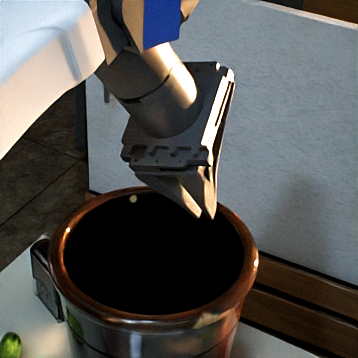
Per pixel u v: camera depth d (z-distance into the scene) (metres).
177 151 0.628
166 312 0.948
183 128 0.627
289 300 1.588
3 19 0.468
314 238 1.488
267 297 1.602
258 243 1.560
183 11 0.583
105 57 0.508
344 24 1.239
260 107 1.386
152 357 0.747
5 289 1.014
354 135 1.330
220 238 0.848
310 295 1.546
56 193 2.384
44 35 0.461
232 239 0.826
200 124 0.626
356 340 1.554
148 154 0.641
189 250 0.889
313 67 1.296
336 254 1.485
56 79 0.483
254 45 1.325
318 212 1.451
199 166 0.629
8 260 2.147
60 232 0.797
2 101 0.452
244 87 1.379
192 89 0.618
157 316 0.714
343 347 1.580
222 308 0.728
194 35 1.368
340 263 1.492
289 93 1.344
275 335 1.661
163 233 0.887
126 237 0.883
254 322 1.677
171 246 0.895
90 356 0.780
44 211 2.315
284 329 1.629
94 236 0.854
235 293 0.741
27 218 2.288
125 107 0.611
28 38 0.459
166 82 0.590
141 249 0.898
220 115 0.655
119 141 1.583
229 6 1.307
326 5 2.423
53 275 0.753
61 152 2.552
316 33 1.261
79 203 2.351
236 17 1.312
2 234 2.229
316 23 1.252
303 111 1.350
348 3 2.384
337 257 1.487
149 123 0.618
